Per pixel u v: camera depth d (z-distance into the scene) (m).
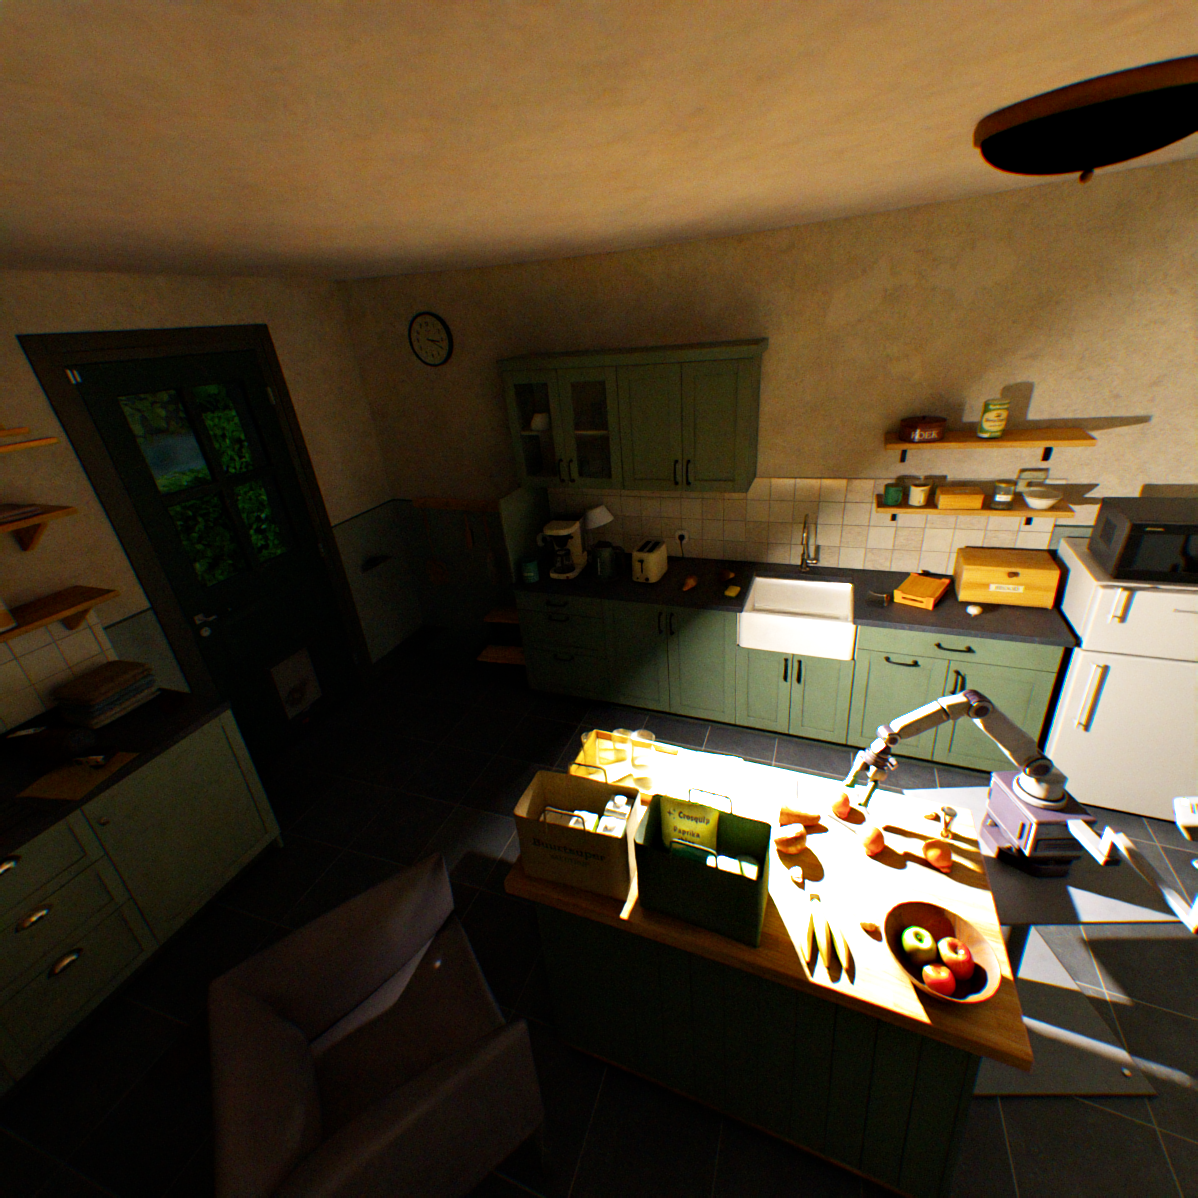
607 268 3.263
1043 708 2.865
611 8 0.560
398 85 0.697
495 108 0.795
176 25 0.542
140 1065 2.327
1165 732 2.704
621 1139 1.984
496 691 4.217
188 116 0.766
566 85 0.736
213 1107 1.535
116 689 2.672
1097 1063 2.087
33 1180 2.072
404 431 4.203
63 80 0.650
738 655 3.327
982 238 2.684
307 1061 1.714
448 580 4.663
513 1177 1.931
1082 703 2.728
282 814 3.354
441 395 3.971
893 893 1.686
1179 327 2.600
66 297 2.649
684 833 1.687
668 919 1.657
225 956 2.658
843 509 3.344
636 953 1.779
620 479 3.386
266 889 2.932
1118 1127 1.958
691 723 3.731
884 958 1.536
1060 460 2.921
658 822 1.792
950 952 1.471
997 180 2.236
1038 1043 2.139
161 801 2.555
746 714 3.479
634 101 0.818
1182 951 2.400
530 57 0.648
